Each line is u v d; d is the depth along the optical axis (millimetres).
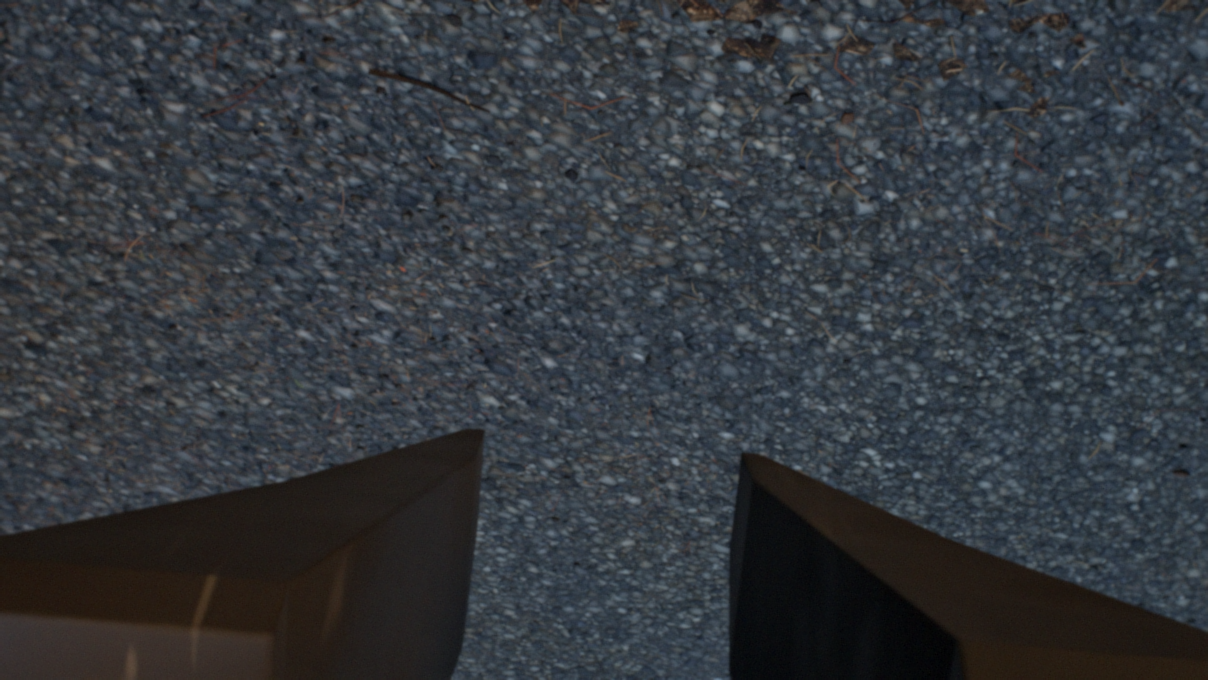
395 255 1924
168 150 1842
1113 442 2033
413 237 1900
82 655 148
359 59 1724
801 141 1744
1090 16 1599
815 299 1908
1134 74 1642
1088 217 1780
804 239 1843
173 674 149
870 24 1630
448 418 2125
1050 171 1740
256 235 1923
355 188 1855
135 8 1705
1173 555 2179
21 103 1813
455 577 210
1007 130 1707
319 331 2031
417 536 191
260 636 147
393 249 1917
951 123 1707
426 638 201
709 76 1695
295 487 187
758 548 209
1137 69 1637
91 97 1797
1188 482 2072
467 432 225
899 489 2138
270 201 1882
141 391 2147
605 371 2032
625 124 1751
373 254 1926
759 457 225
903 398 2013
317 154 1824
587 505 2227
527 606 2412
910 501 2153
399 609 189
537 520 2261
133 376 2127
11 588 150
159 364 2105
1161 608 2264
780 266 1876
